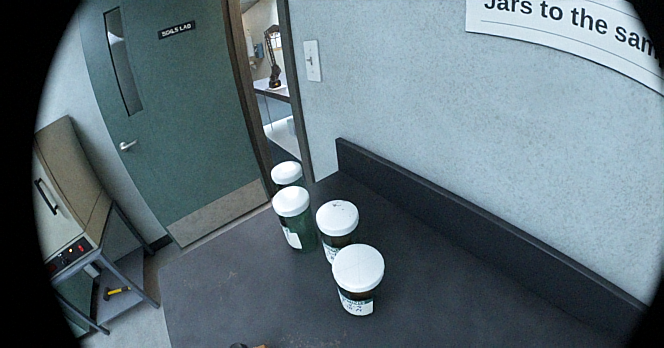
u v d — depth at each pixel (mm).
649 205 107
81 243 542
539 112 213
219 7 969
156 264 1262
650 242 105
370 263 248
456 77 287
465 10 224
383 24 334
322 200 534
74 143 621
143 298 867
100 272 931
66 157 522
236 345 203
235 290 334
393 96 398
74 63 491
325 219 311
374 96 435
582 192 194
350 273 238
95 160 826
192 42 966
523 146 249
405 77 357
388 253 399
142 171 1025
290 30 550
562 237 234
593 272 189
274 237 442
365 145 529
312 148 765
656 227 96
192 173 1305
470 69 264
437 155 379
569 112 180
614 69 110
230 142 1435
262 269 376
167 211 1240
